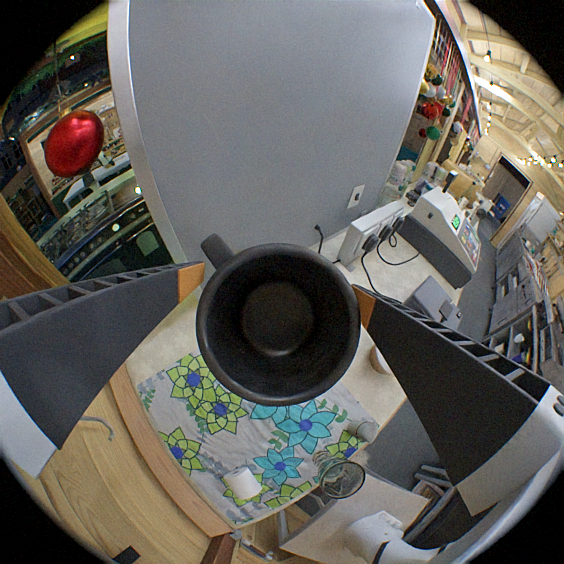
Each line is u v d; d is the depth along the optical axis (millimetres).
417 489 603
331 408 361
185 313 457
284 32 97
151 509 129
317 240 586
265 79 155
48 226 2114
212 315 101
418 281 578
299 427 335
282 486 251
